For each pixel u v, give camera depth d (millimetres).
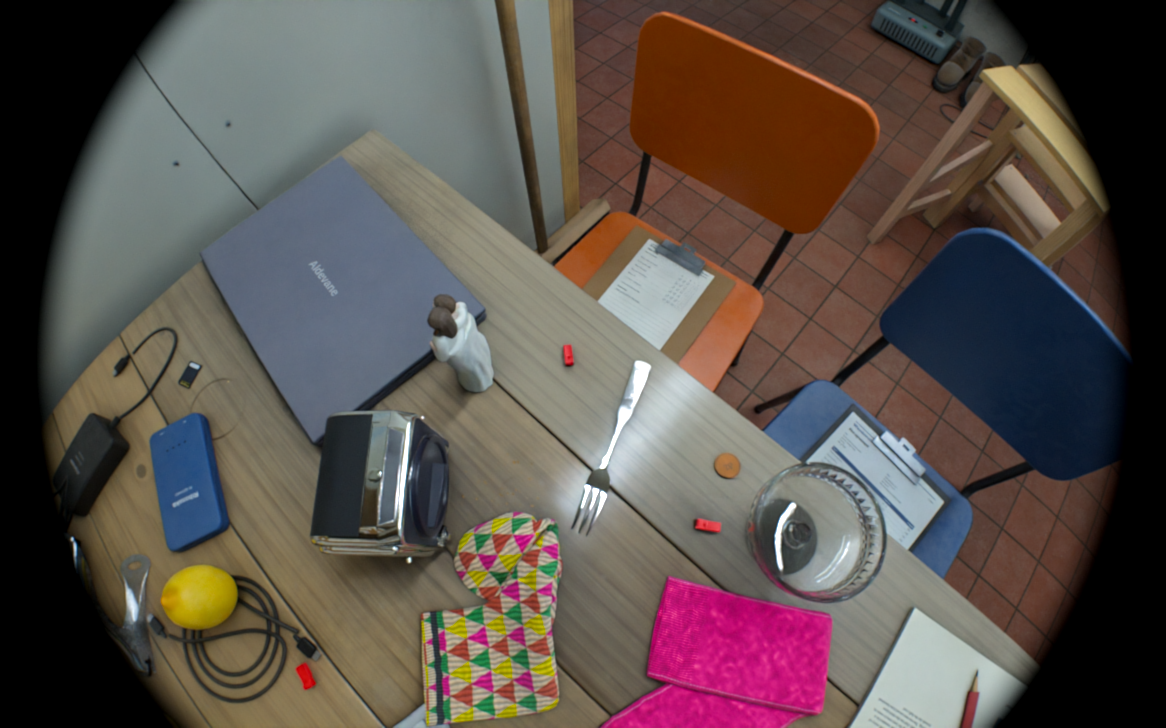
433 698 387
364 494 353
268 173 613
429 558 443
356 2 548
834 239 1481
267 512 459
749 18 1947
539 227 1110
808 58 1839
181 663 399
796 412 796
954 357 610
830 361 1321
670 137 771
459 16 675
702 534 448
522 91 779
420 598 429
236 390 511
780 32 1909
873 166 1604
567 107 1021
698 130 728
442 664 403
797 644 396
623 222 952
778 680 386
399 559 443
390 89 675
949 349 609
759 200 751
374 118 688
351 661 407
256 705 389
